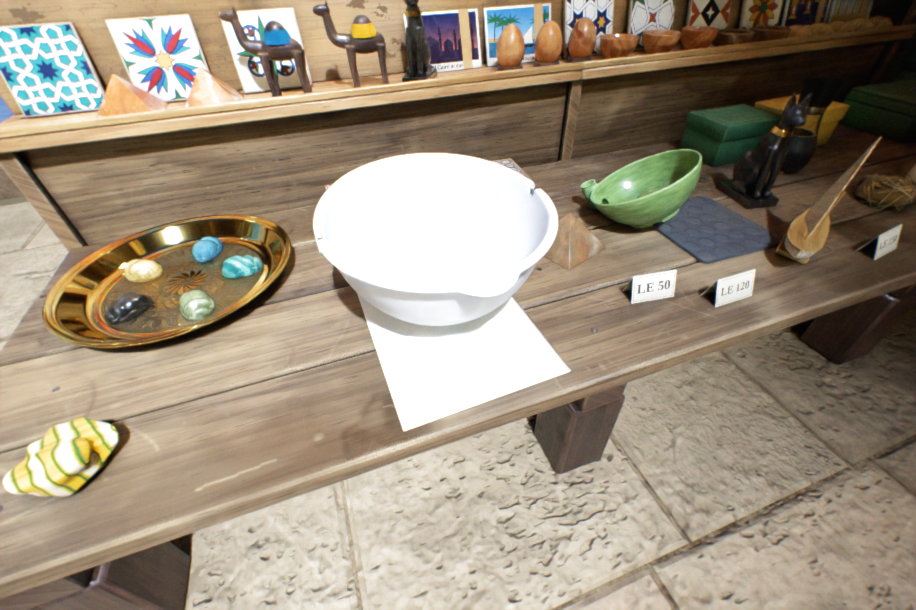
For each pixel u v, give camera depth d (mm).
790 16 1030
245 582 514
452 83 739
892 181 673
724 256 582
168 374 449
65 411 415
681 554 527
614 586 503
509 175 500
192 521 336
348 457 369
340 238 470
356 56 781
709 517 558
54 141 598
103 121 604
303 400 418
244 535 556
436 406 407
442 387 424
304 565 527
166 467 366
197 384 437
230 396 424
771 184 677
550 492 589
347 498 594
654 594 493
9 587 309
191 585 513
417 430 388
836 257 580
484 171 519
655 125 988
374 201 519
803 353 774
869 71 1123
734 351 783
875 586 493
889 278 541
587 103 889
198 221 657
